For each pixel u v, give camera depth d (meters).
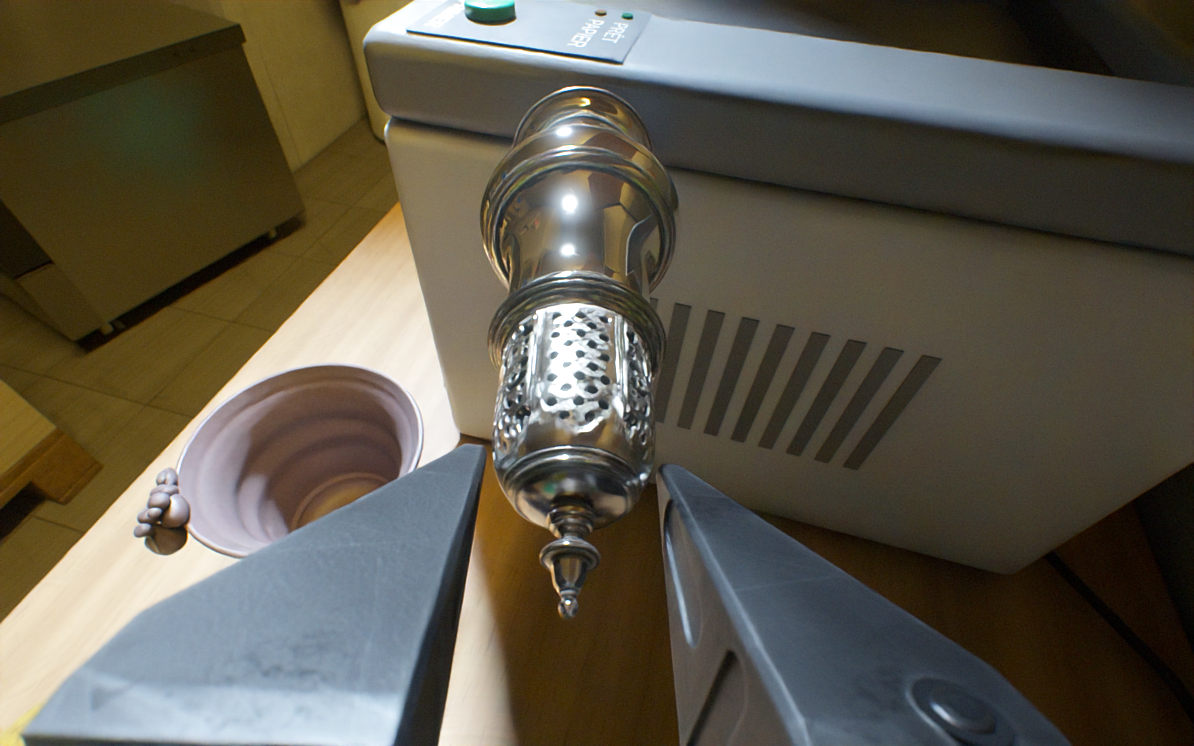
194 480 0.247
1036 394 0.215
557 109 0.164
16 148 1.097
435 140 0.207
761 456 0.289
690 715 0.071
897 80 0.173
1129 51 0.228
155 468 0.341
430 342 0.420
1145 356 0.191
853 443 0.263
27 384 1.340
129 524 0.317
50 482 1.098
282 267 1.660
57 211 1.193
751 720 0.054
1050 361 0.203
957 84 0.172
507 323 0.107
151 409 1.305
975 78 0.176
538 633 0.287
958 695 0.052
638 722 0.263
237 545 0.228
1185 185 0.152
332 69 2.069
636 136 0.169
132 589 0.294
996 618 0.301
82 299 1.301
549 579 0.306
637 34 0.190
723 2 0.337
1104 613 0.295
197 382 1.363
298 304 1.558
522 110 0.188
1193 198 0.154
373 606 0.054
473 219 0.227
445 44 0.182
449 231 0.236
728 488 0.318
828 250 0.195
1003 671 0.283
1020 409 0.222
